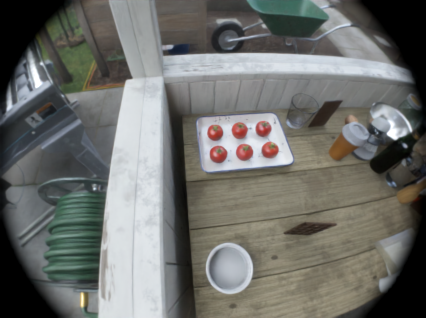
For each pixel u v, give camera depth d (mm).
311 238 463
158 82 520
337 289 403
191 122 634
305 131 638
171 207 475
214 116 605
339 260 437
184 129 618
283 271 424
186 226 980
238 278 407
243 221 479
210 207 493
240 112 667
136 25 405
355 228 478
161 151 411
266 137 612
